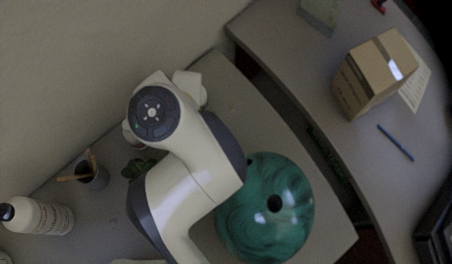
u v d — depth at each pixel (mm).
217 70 700
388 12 356
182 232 411
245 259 498
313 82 524
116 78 670
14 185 864
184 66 751
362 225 552
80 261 833
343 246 496
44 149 784
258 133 639
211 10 589
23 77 545
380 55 309
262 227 443
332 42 487
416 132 344
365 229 518
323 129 511
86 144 864
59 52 530
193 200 382
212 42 707
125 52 606
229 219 497
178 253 389
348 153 473
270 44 584
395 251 375
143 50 624
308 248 548
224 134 355
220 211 522
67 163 905
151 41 608
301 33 535
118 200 803
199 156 358
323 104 511
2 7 402
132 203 429
